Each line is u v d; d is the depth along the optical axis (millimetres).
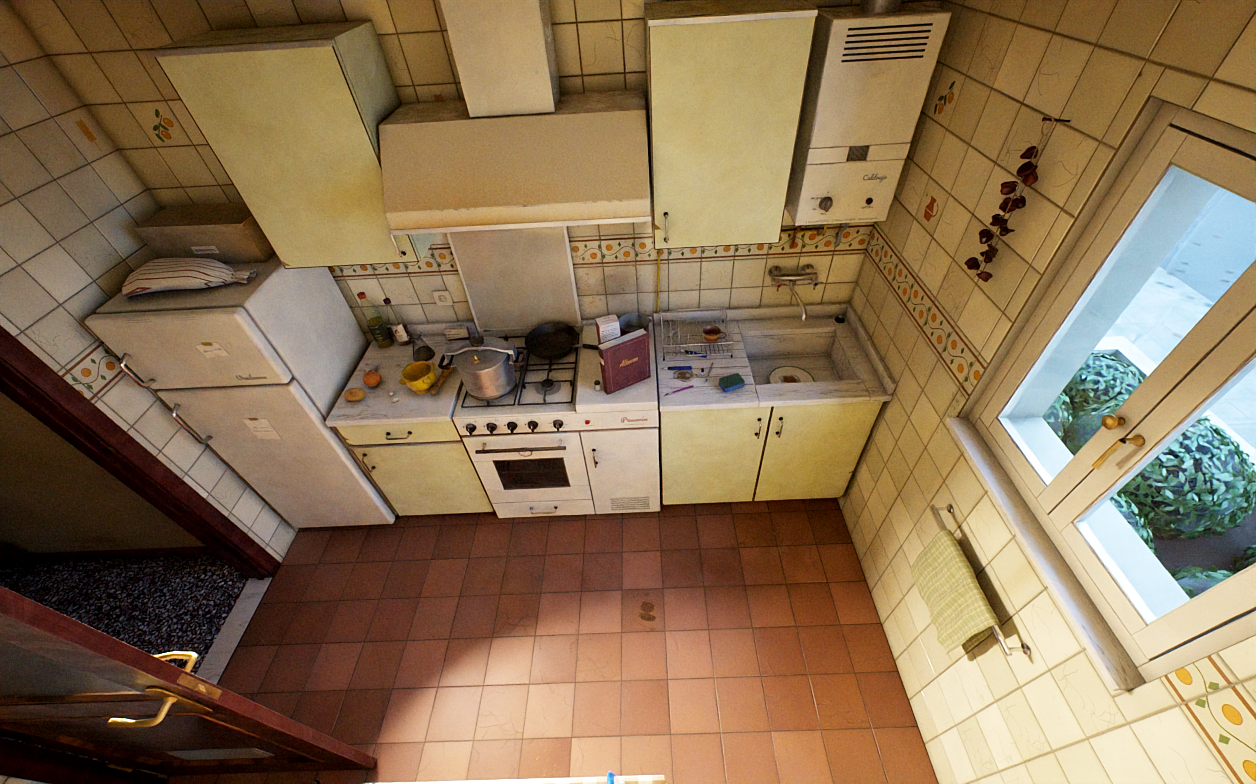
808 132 1706
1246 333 862
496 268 2233
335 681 2182
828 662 2143
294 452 2218
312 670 2219
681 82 1480
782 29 1393
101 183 1815
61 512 2371
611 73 1736
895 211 1959
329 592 2476
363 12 1603
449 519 2744
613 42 1671
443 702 2104
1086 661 1175
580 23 1634
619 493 2516
